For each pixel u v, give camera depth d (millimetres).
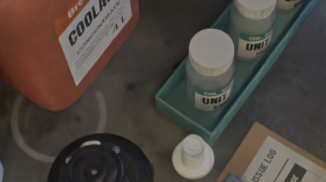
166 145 667
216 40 592
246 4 608
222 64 581
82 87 674
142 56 712
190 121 640
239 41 662
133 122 679
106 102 690
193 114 676
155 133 673
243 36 648
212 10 734
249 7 606
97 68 683
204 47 589
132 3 678
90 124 679
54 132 677
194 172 648
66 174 607
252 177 644
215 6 737
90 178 605
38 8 509
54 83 620
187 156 622
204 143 617
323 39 714
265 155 653
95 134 669
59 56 588
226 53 586
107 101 690
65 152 656
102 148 617
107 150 616
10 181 655
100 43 653
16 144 672
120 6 648
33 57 563
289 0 694
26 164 662
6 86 702
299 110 678
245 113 679
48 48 564
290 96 686
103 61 687
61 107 672
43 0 509
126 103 688
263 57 702
